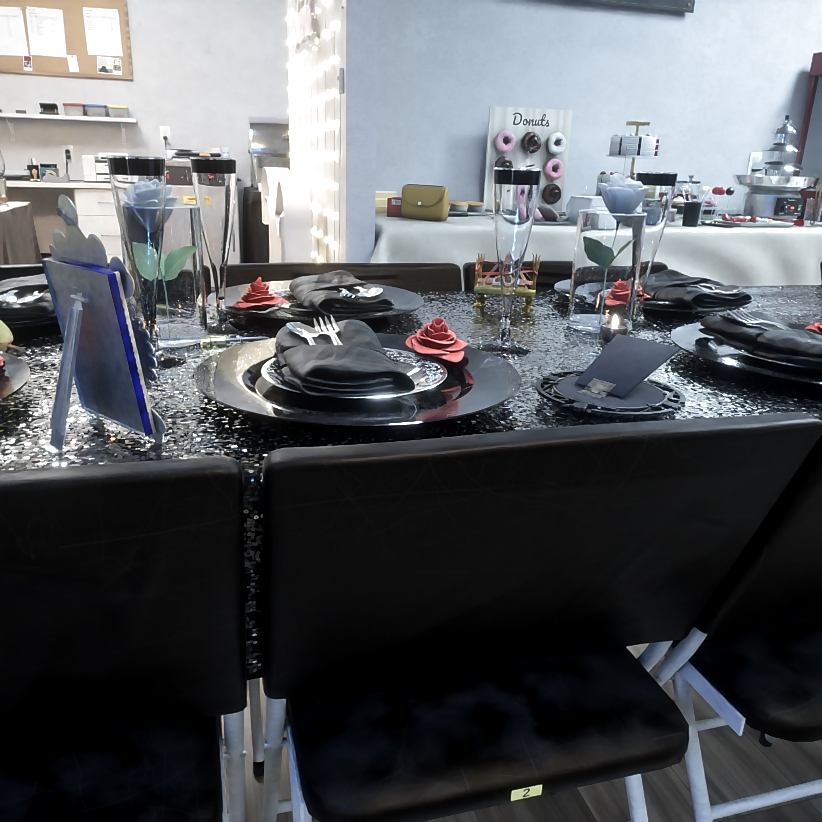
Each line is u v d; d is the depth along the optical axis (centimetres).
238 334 96.5
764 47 337.4
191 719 63.2
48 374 76.9
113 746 67.6
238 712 66.4
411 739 69.6
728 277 282.2
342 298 101.0
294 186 271.1
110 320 55.3
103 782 63.7
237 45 504.0
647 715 73.6
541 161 317.3
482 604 61.6
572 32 311.6
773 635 87.0
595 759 68.0
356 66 224.7
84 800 61.9
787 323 104.6
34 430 61.6
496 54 306.2
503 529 55.5
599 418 68.9
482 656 68.6
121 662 54.5
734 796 119.2
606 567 62.6
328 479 48.1
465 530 54.5
